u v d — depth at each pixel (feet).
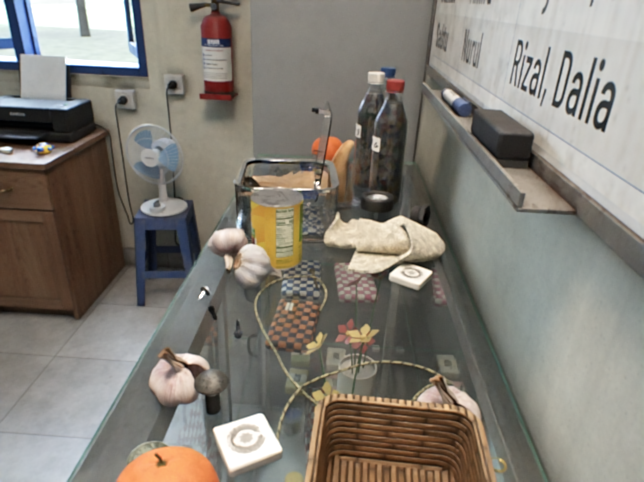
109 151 8.127
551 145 1.414
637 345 1.037
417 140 4.162
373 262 2.473
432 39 3.468
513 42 1.788
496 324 1.922
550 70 1.452
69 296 7.208
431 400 1.483
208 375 1.487
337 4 3.744
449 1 2.962
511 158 1.505
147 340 7.095
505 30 1.886
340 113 4.101
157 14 7.173
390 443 1.356
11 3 7.272
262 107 4.113
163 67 7.495
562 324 1.378
